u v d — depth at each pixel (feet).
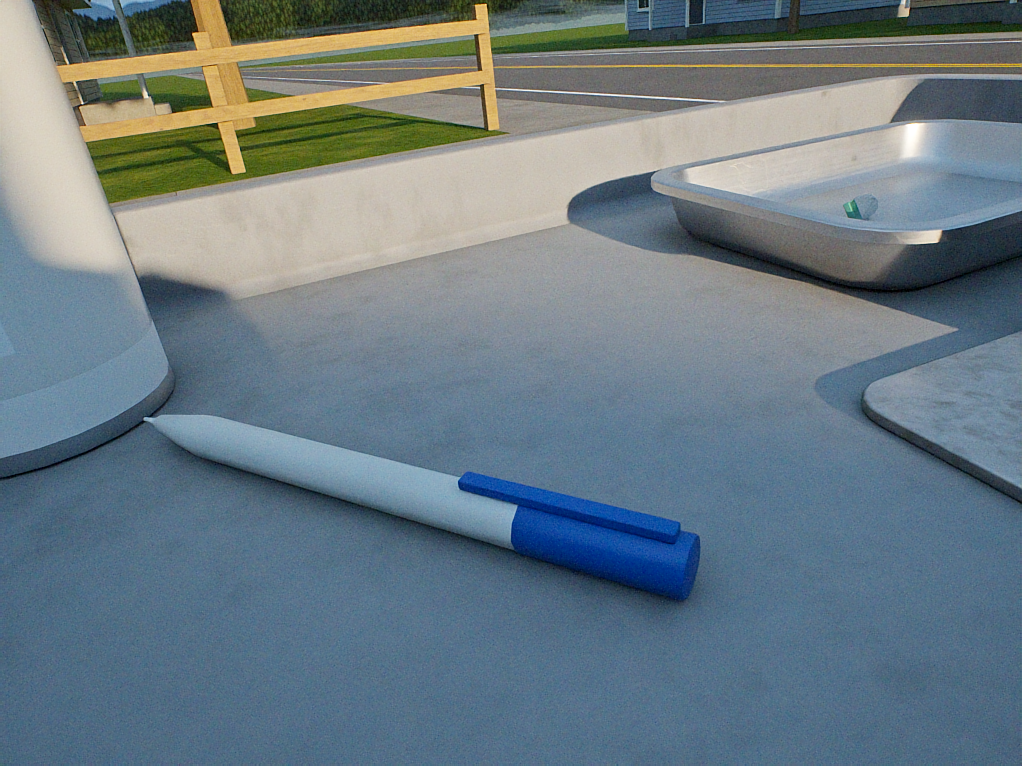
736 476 0.442
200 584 0.401
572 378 0.586
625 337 0.650
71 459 0.549
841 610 0.337
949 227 0.596
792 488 0.425
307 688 0.328
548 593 0.368
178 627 0.372
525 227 1.024
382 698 0.319
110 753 0.306
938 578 0.349
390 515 0.442
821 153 1.020
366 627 0.359
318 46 19.445
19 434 0.520
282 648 0.351
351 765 0.290
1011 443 0.425
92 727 0.319
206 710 0.322
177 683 0.338
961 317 0.618
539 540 0.371
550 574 0.380
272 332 0.756
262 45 18.832
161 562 0.422
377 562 0.403
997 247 0.680
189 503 0.477
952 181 0.998
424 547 0.411
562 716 0.301
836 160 1.035
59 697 0.337
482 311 0.748
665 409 0.526
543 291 0.785
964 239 0.641
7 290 0.484
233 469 0.511
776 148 0.991
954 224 0.600
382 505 0.426
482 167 0.965
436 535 0.420
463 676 0.325
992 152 1.007
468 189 0.969
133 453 0.547
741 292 0.723
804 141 1.020
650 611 0.349
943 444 0.431
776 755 0.275
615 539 0.353
